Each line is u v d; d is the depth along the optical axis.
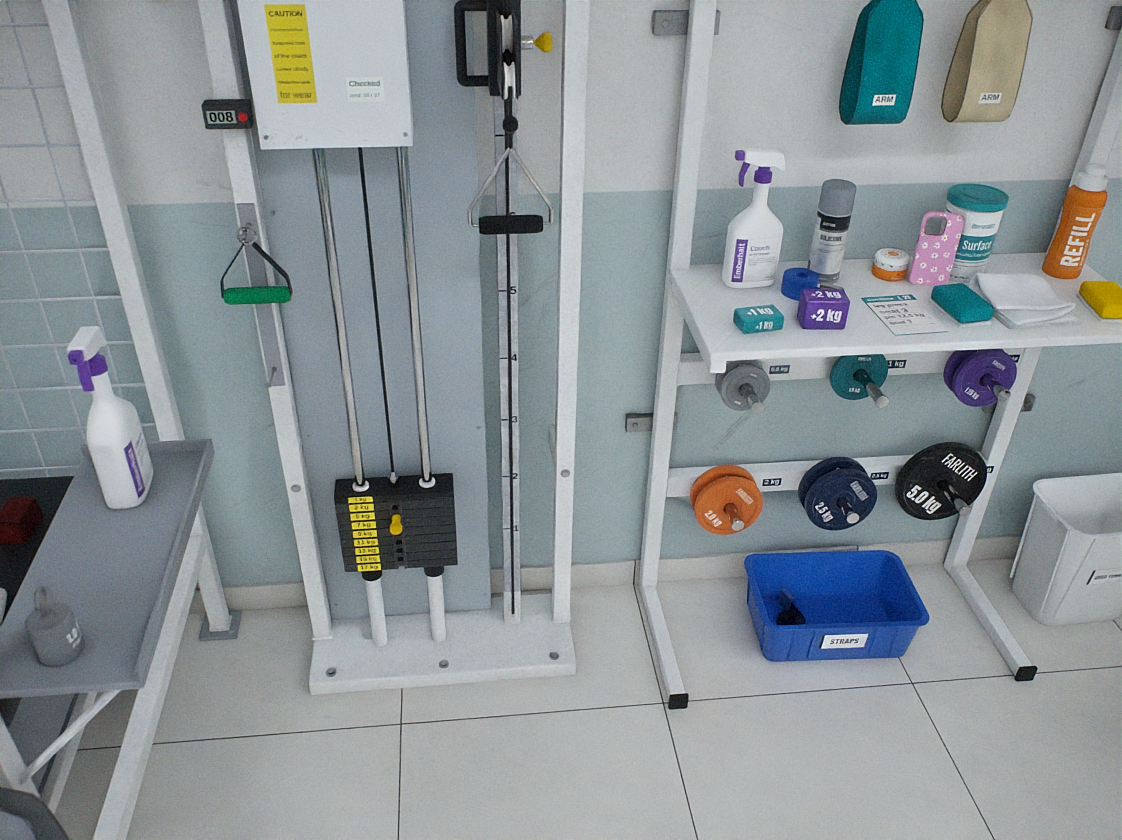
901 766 2.090
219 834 1.937
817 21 1.778
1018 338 1.751
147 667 1.176
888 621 2.436
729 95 1.839
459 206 1.789
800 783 2.052
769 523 2.482
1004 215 2.049
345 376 1.872
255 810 1.982
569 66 1.620
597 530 2.432
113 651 1.194
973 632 2.416
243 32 1.492
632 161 1.892
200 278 1.933
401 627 2.349
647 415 2.232
